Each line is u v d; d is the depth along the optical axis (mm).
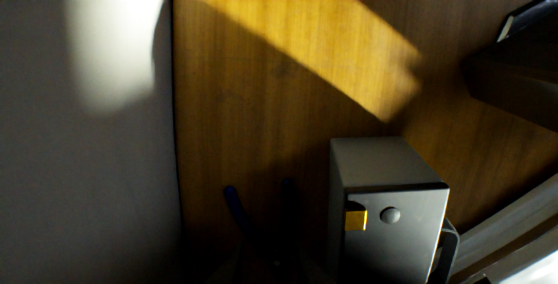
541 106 138
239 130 258
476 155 245
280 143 259
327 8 219
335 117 247
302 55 233
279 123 253
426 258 176
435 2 208
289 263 302
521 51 167
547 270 201
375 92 237
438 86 230
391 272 181
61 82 121
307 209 278
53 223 119
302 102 245
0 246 91
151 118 221
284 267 295
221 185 278
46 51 109
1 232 91
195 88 249
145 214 218
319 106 245
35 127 108
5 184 93
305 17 223
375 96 238
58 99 120
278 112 250
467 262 247
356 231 172
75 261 134
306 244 292
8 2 87
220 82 246
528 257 205
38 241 110
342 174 187
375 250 176
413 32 218
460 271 245
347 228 168
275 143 259
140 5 184
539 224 218
